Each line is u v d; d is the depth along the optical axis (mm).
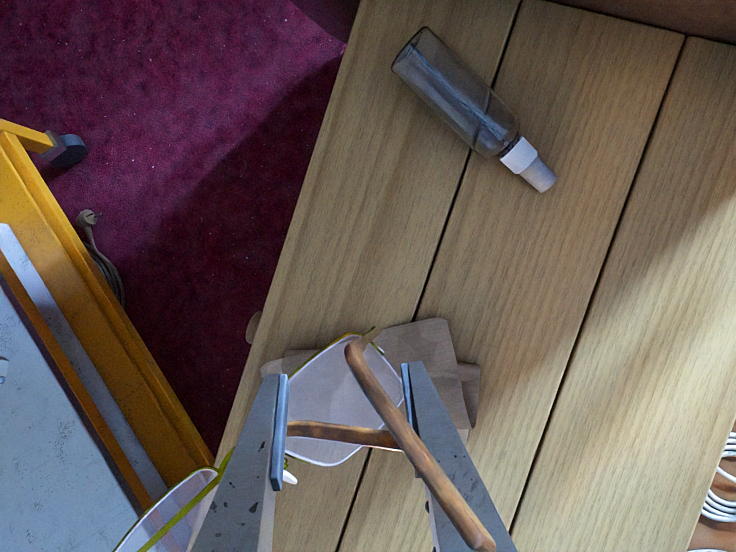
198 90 1086
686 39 445
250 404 501
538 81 459
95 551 693
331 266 488
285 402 147
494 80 485
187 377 1098
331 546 491
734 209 438
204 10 1082
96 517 692
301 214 492
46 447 702
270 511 126
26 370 704
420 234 476
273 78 1063
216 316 1087
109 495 689
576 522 459
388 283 481
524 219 462
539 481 463
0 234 875
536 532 464
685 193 443
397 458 481
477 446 471
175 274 1099
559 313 459
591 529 458
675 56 443
